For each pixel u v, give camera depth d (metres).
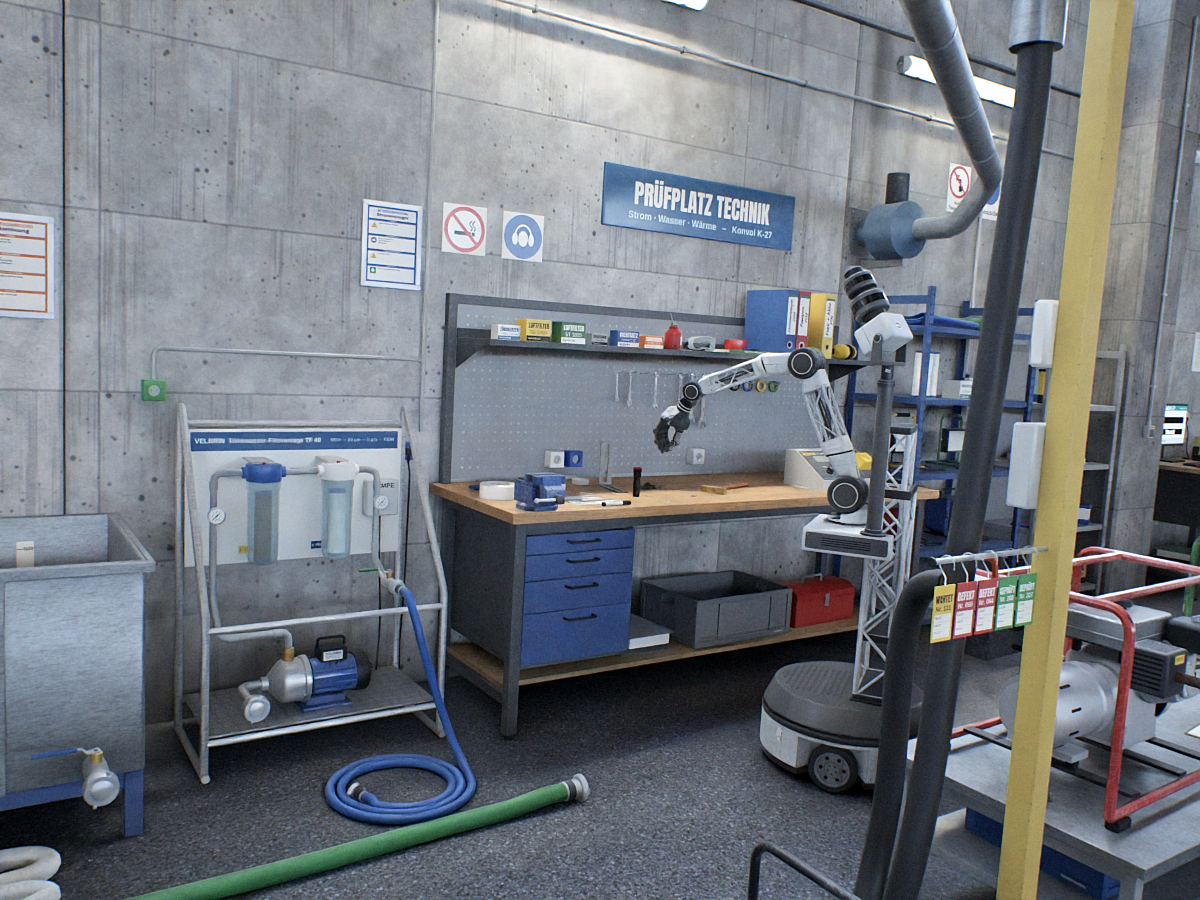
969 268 5.896
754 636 4.444
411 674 4.152
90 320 3.321
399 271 3.897
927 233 4.949
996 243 2.095
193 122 3.424
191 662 3.640
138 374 3.424
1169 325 6.404
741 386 4.939
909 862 2.148
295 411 3.744
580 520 3.681
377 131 3.790
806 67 4.977
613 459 4.553
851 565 5.626
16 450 3.246
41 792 2.658
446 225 3.991
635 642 4.131
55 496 3.326
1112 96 1.917
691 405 3.783
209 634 3.119
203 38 3.410
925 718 2.159
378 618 4.037
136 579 2.718
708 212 4.723
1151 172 6.104
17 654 2.577
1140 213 6.163
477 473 4.166
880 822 2.459
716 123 4.701
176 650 3.501
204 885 2.480
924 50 2.704
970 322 5.272
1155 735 2.732
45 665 2.617
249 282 3.594
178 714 3.528
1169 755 2.758
